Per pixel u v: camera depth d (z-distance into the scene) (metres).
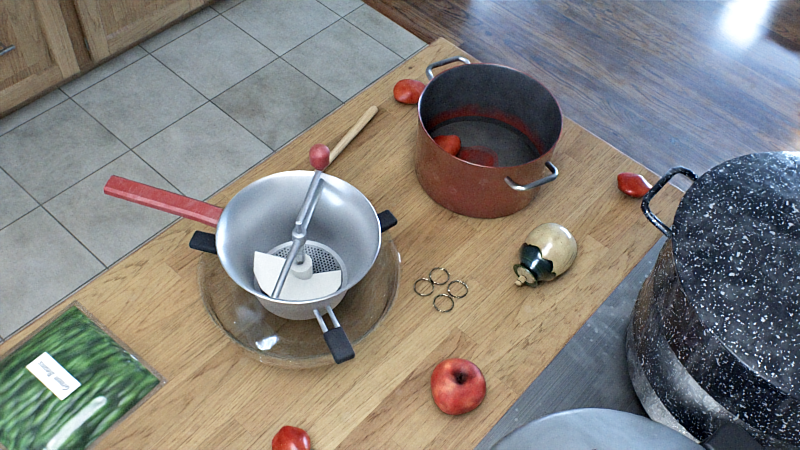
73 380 1.045
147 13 2.644
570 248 1.198
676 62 2.983
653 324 1.032
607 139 2.718
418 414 1.092
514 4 3.115
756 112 2.853
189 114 2.635
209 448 1.042
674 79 2.926
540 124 1.351
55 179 2.432
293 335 1.149
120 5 2.534
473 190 1.245
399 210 1.300
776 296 0.909
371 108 1.418
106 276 1.183
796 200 0.997
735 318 0.900
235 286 1.190
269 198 1.092
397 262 1.239
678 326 0.966
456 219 1.298
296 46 2.873
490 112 1.410
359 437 1.066
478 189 1.241
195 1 2.765
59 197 2.393
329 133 1.389
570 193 1.351
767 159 1.057
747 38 3.098
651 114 2.807
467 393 1.056
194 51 2.815
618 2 3.172
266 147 2.576
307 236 1.142
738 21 3.156
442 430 1.081
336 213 1.107
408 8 3.050
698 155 2.706
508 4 3.112
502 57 2.926
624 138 2.727
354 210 1.086
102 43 2.563
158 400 1.076
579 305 1.218
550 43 2.993
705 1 3.218
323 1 3.035
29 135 2.527
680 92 2.886
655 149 2.707
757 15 3.188
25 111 2.585
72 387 1.039
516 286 1.230
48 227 2.327
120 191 1.035
